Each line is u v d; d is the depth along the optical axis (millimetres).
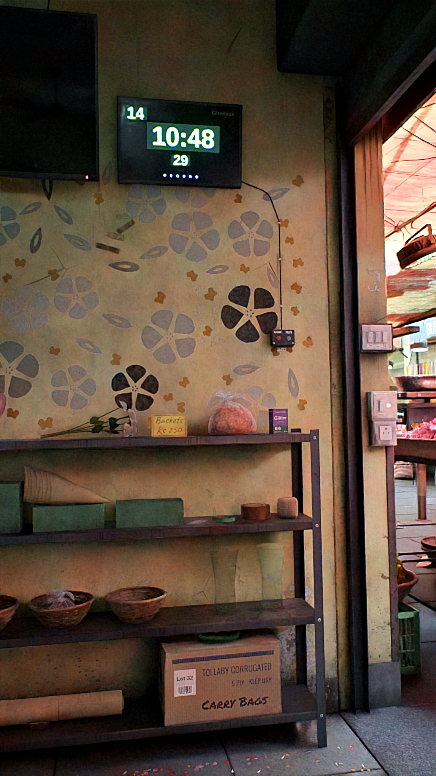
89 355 2357
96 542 2333
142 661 2344
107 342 2371
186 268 2435
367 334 2505
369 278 2564
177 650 2156
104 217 2388
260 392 2464
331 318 2529
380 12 2155
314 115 2552
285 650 2440
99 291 2374
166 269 2421
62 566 2309
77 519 2156
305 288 2515
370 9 2138
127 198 2407
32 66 2235
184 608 2337
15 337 2314
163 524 2203
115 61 2421
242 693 2180
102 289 2376
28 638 2056
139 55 2438
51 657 2289
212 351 2439
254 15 2526
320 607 2226
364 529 2474
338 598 2486
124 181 2388
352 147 2543
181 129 2403
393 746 2201
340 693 2472
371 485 2529
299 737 2278
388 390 2560
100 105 2403
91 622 2197
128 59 2430
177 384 2410
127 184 2409
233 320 2457
